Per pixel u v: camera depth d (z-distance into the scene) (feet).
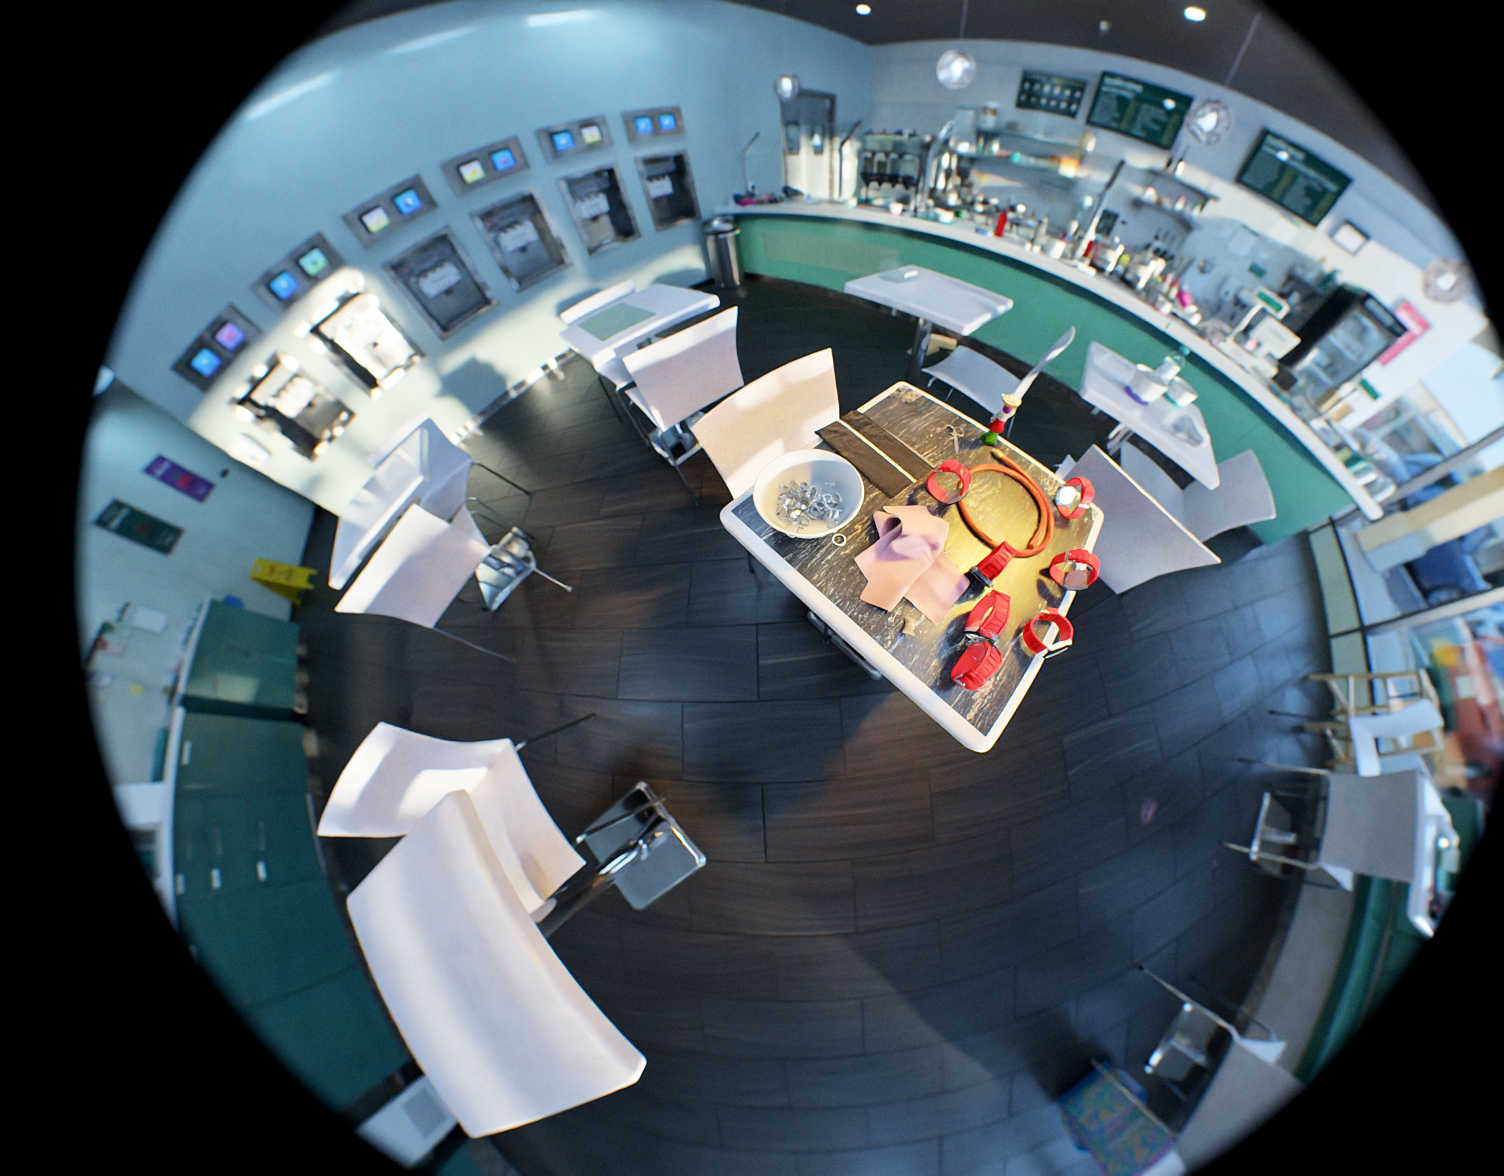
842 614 1.421
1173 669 3.254
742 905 2.432
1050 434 5.464
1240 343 2.486
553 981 0.611
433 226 2.804
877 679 3.553
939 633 1.361
